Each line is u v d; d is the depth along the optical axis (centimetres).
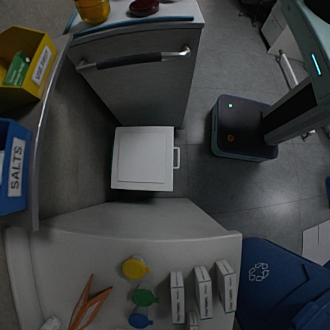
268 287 49.0
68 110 54.2
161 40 37.1
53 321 22.7
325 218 102.4
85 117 68.8
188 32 34.1
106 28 31.0
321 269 40.0
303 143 118.3
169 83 59.6
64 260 27.9
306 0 24.2
